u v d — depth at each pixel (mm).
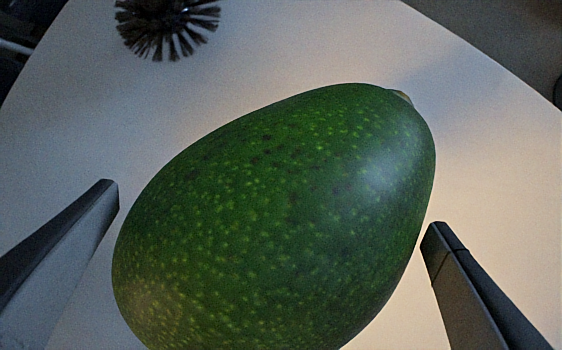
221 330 74
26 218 598
